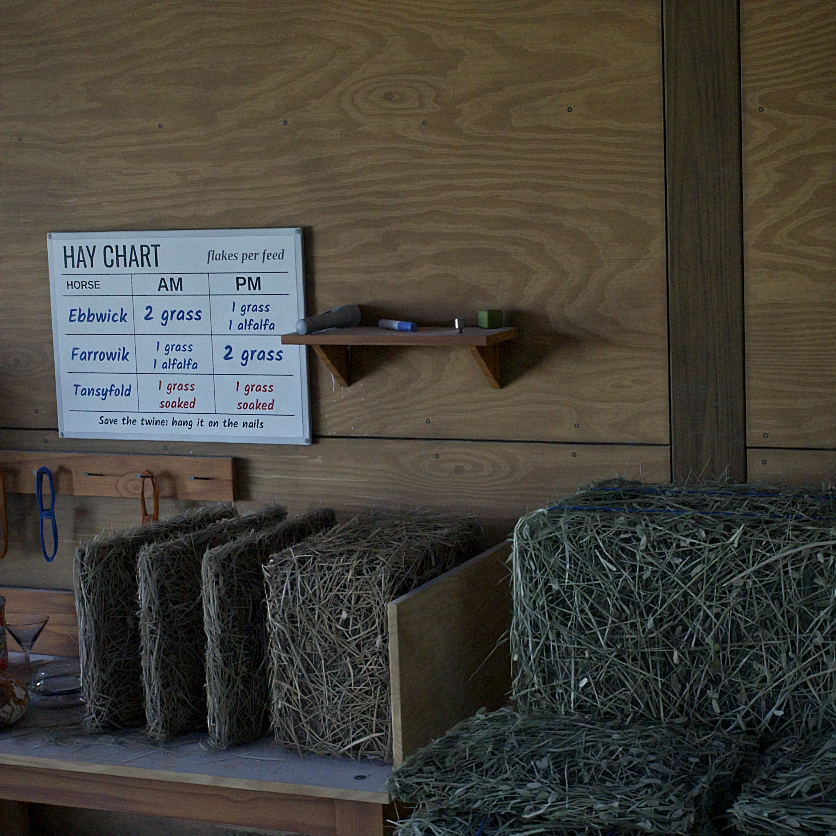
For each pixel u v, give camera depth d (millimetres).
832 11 3502
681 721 3185
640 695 3226
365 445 3976
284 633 3479
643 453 3749
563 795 2812
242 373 4047
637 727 3087
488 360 3780
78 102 4130
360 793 3319
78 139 4142
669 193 3662
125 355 4151
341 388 3980
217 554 3513
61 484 4249
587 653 3237
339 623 3422
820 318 3584
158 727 3602
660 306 3698
